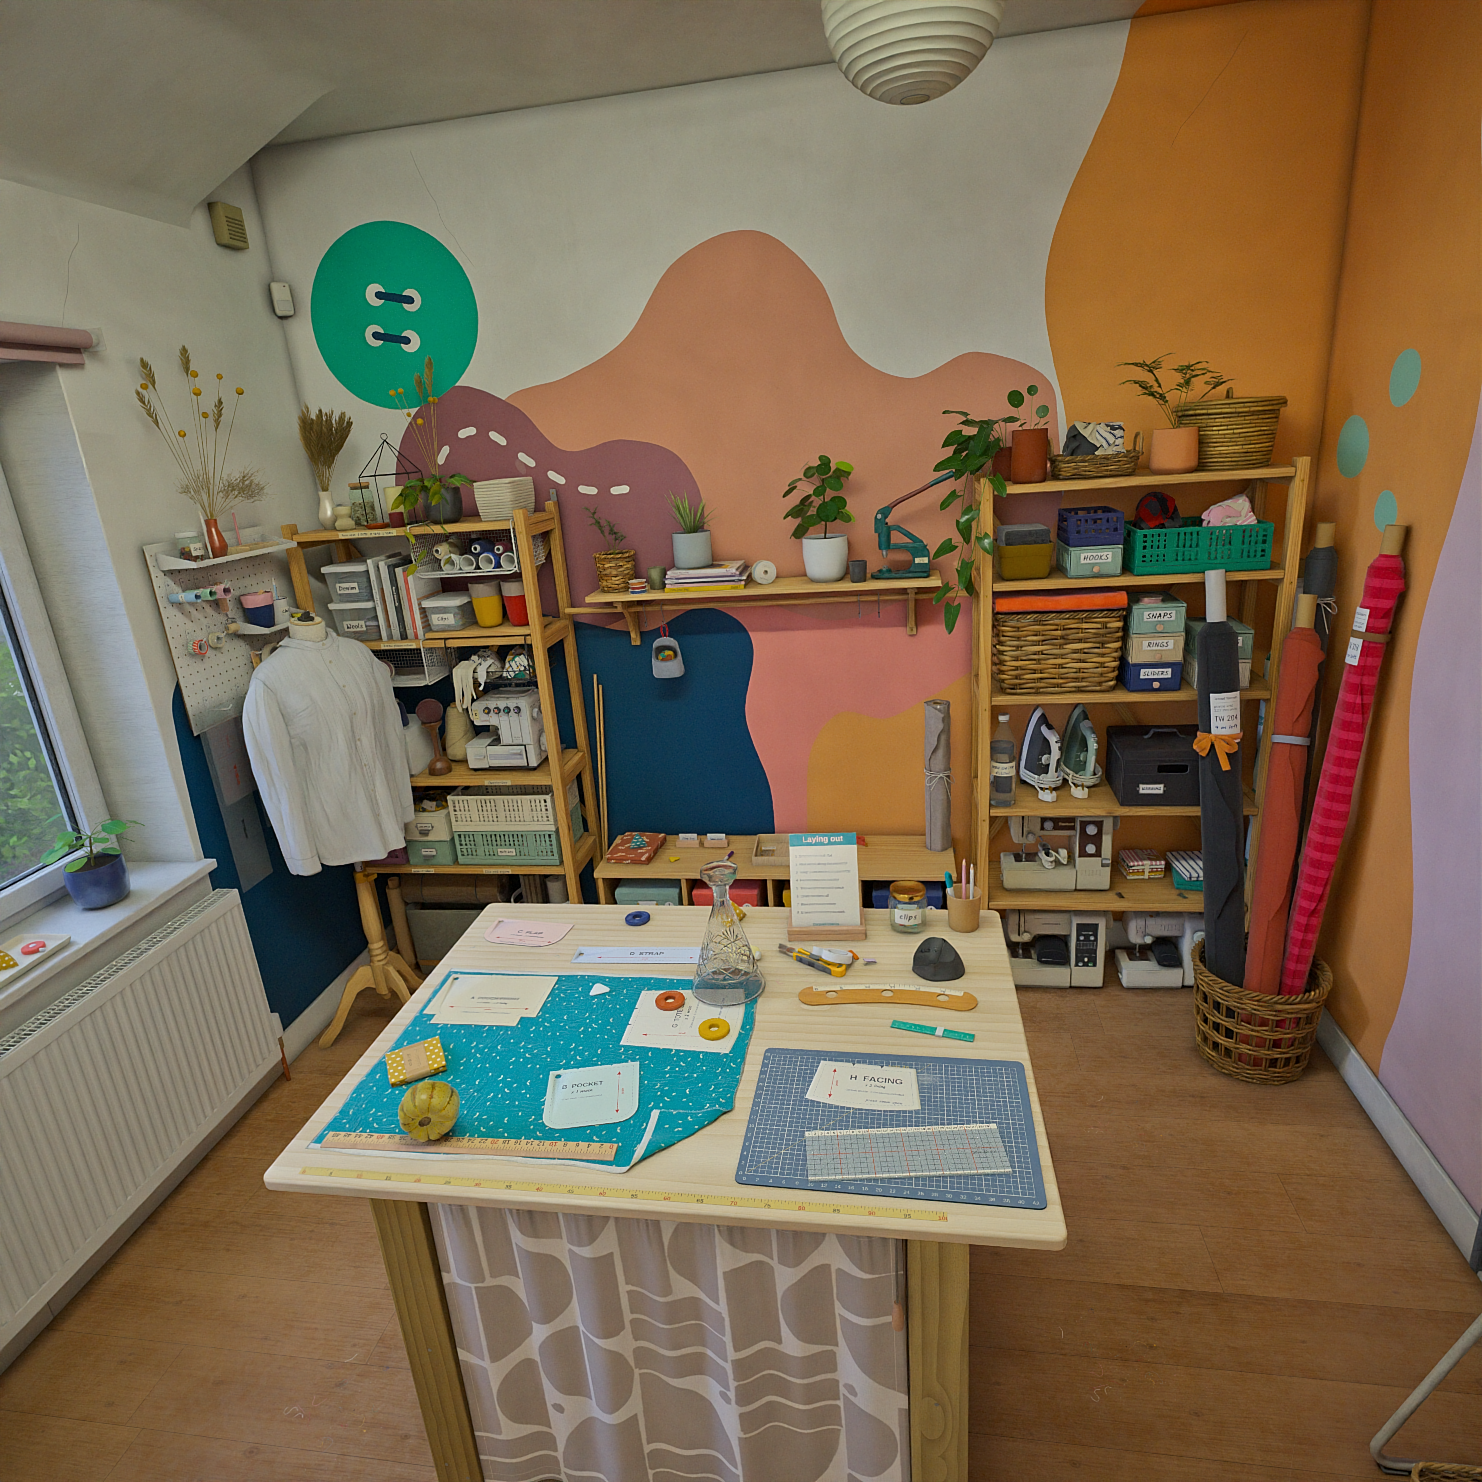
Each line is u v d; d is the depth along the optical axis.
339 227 3.152
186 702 2.777
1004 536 2.812
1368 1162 2.472
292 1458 1.947
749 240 2.958
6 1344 2.106
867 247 2.910
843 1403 1.561
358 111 2.854
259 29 2.269
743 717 3.478
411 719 3.531
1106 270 2.824
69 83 2.154
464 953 2.084
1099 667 2.882
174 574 2.739
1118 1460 1.824
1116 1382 1.969
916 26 1.655
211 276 2.945
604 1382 1.602
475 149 3.005
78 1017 2.306
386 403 3.319
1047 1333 2.084
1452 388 2.190
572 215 3.020
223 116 2.537
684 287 3.034
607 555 3.187
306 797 2.920
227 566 2.957
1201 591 3.072
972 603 3.159
